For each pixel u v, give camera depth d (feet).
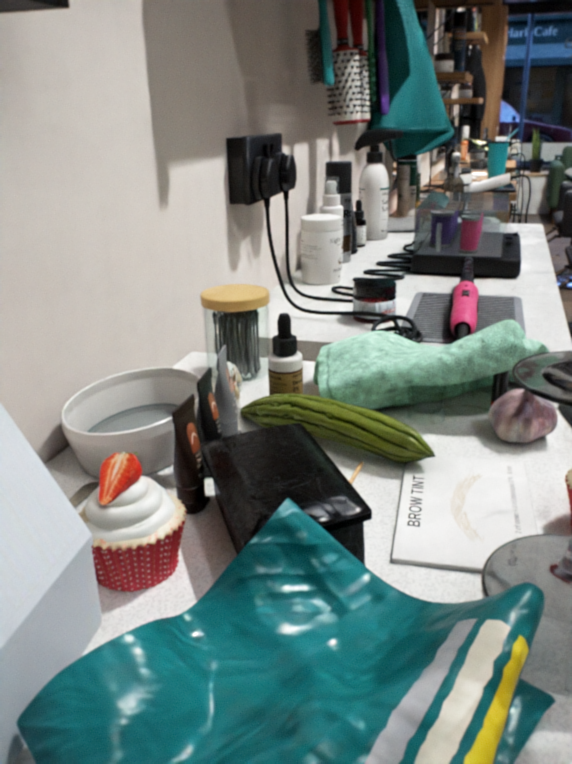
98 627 1.274
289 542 1.275
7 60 1.628
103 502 1.340
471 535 1.517
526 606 1.029
